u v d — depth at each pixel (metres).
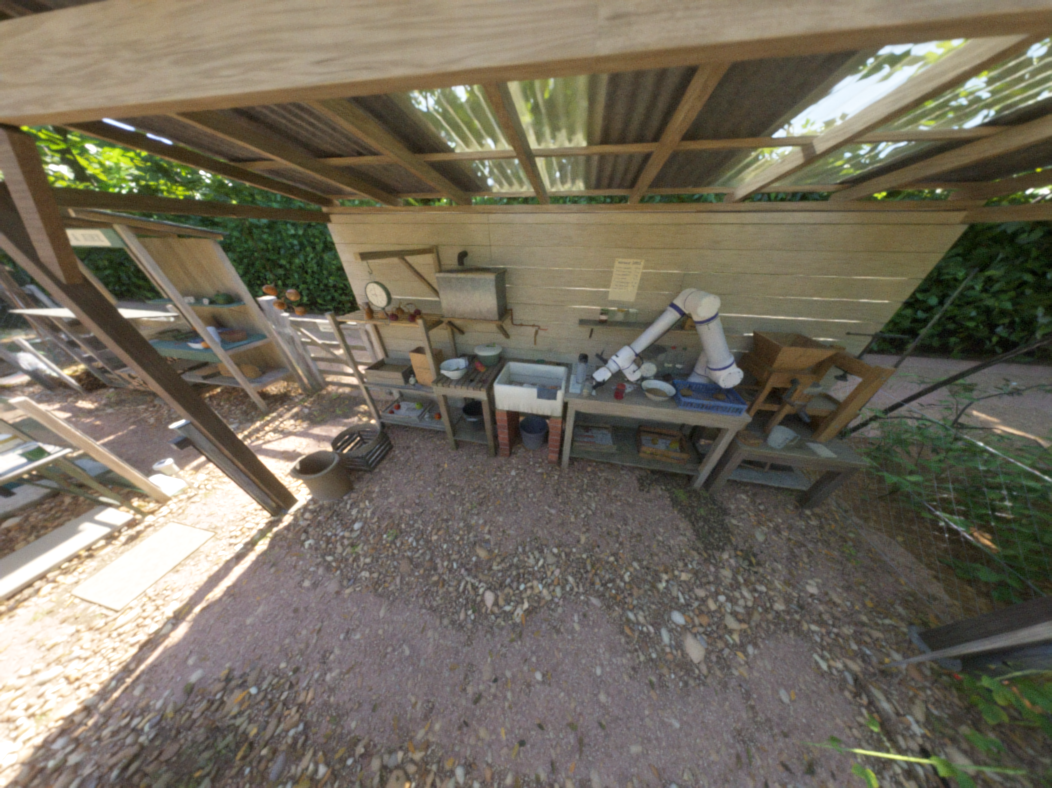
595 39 0.409
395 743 1.058
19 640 1.311
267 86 0.523
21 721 1.095
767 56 0.416
